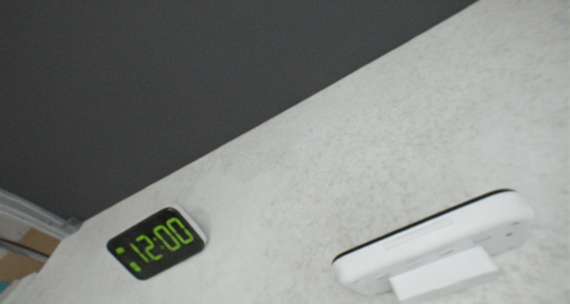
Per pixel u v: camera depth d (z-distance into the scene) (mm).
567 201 243
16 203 690
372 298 266
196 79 532
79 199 706
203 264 413
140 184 683
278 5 463
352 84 507
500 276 230
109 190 691
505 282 227
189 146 621
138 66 516
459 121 340
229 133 604
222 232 436
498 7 435
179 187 602
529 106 309
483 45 400
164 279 438
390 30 490
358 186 355
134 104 559
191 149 626
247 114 577
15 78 527
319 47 503
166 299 408
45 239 1471
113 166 648
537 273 223
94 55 503
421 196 304
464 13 468
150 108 565
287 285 320
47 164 641
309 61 517
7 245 1046
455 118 346
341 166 392
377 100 443
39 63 511
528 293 219
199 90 545
